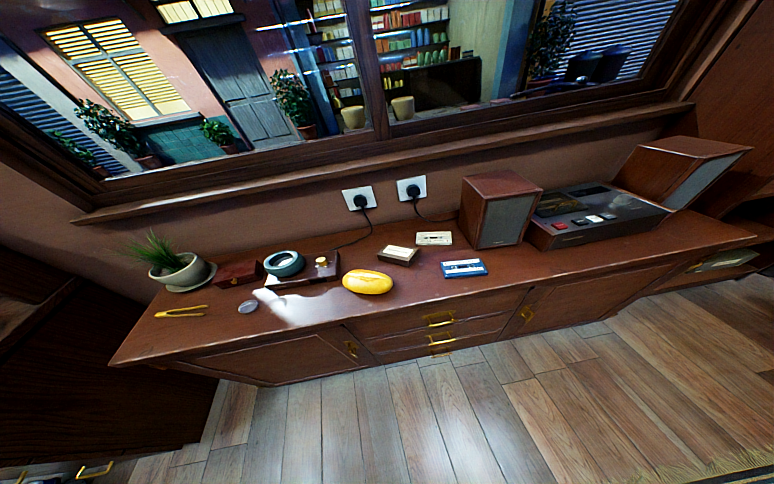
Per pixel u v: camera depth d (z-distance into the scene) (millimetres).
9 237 638
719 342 1009
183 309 622
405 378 1073
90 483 936
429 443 885
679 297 1187
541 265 578
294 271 606
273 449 938
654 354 1008
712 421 824
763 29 498
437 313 640
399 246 663
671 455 775
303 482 851
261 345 638
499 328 876
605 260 562
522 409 925
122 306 884
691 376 931
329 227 803
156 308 652
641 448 797
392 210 789
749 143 564
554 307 791
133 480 924
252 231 761
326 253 682
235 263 763
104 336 801
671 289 1186
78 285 771
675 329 1073
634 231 601
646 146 584
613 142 718
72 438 657
